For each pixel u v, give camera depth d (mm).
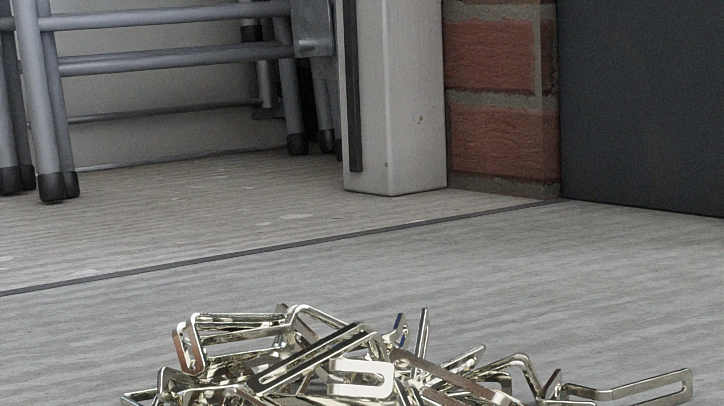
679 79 1306
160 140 1804
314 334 808
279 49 1705
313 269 1150
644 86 1336
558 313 980
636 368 846
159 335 965
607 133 1374
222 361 771
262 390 692
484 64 1459
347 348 705
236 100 1844
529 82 1417
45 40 1546
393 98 1464
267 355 745
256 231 1320
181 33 1820
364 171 1497
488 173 1472
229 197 1516
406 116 1475
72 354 926
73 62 1567
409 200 1452
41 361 913
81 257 1234
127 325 995
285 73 1809
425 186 1496
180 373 724
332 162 1742
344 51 1499
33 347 947
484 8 1450
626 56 1347
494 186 1468
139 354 920
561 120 1414
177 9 1614
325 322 811
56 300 1079
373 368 689
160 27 1804
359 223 1339
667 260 1130
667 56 1313
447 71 1499
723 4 1263
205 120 1838
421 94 1483
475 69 1469
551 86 1414
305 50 1576
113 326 994
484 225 1305
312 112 1945
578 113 1397
